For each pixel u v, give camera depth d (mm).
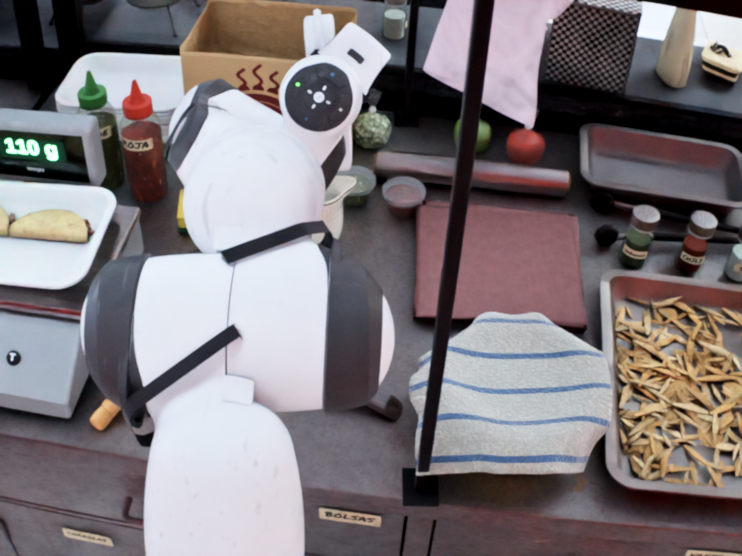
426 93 1548
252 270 627
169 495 567
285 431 602
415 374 1095
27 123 1149
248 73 1320
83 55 1575
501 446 1006
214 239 655
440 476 1058
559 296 1252
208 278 618
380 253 1317
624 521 1021
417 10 1403
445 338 860
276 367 610
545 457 1002
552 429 1023
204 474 557
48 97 1568
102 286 617
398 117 1549
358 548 1175
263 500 571
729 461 1082
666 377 1168
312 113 925
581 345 1112
